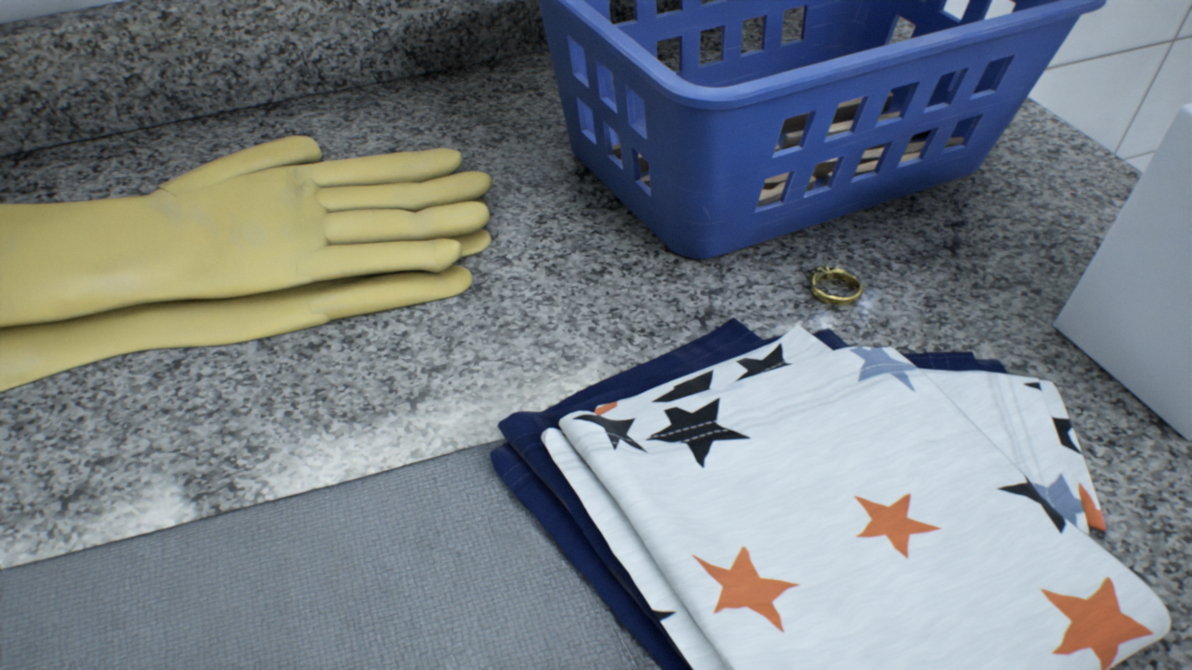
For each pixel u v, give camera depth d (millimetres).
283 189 449
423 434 364
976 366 384
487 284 424
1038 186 475
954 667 278
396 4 509
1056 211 461
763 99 346
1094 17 766
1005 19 380
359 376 385
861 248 442
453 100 530
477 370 388
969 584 301
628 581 304
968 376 375
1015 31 382
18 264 409
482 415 371
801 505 323
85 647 297
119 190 472
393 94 534
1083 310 387
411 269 414
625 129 413
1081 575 301
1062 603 294
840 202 443
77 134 496
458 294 419
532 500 330
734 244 432
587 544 318
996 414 361
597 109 430
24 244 419
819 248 442
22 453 358
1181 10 802
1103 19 773
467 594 309
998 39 391
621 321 408
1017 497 328
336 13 500
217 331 400
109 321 406
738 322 400
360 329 404
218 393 379
